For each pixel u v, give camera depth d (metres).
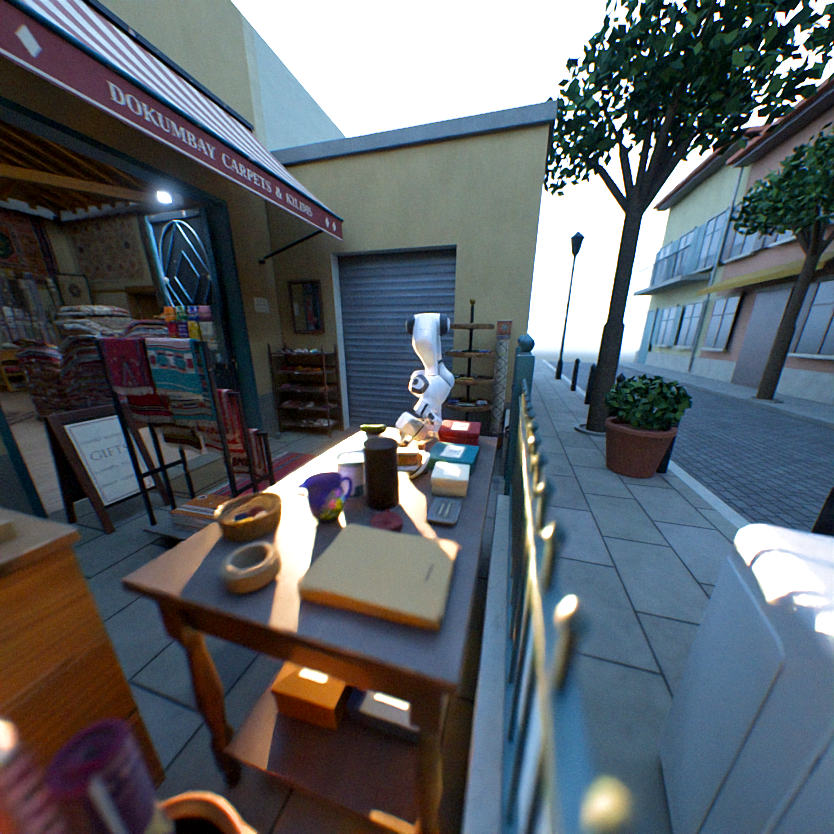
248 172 2.068
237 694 1.114
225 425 1.618
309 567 0.666
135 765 0.393
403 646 0.499
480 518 0.849
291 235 3.593
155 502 2.371
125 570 1.691
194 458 3.208
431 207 3.106
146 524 2.098
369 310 3.783
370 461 0.827
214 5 2.824
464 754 0.960
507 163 2.829
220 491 2.534
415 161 3.028
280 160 3.334
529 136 2.729
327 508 0.788
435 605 0.533
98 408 2.017
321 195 3.369
